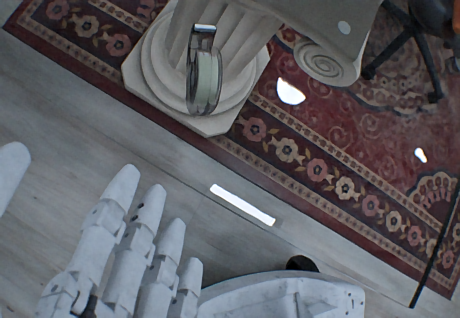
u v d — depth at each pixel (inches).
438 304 56.44
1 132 40.95
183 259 45.71
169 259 7.28
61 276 4.97
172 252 7.40
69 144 43.32
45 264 40.98
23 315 39.22
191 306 7.18
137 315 6.15
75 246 42.29
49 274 40.98
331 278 37.24
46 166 42.27
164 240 7.56
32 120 42.25
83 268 5.20
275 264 48.88
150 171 45.73
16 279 39.63
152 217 7.31
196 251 46.26
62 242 41.90
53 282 4.96
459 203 59.25
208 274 46.35
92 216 6.20
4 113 41.25
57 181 42.49
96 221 5.95
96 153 44.14
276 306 36.04
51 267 41.15
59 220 42.08
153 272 6.87
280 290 35.41
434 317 56.01
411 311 54.54
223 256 47.11
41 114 42.64
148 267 7.08
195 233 46.46
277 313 35.99
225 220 47.67
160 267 6.88
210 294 34.72
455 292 57.91
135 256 6.39
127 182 7.06
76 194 42.98
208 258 46.57
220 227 47.40
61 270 41.47
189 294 7.34
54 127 42.98
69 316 4.36
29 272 40.26
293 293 35.87
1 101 41.23
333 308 34.44
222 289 35.14
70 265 5.28
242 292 34.37
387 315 53.10
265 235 48.91
